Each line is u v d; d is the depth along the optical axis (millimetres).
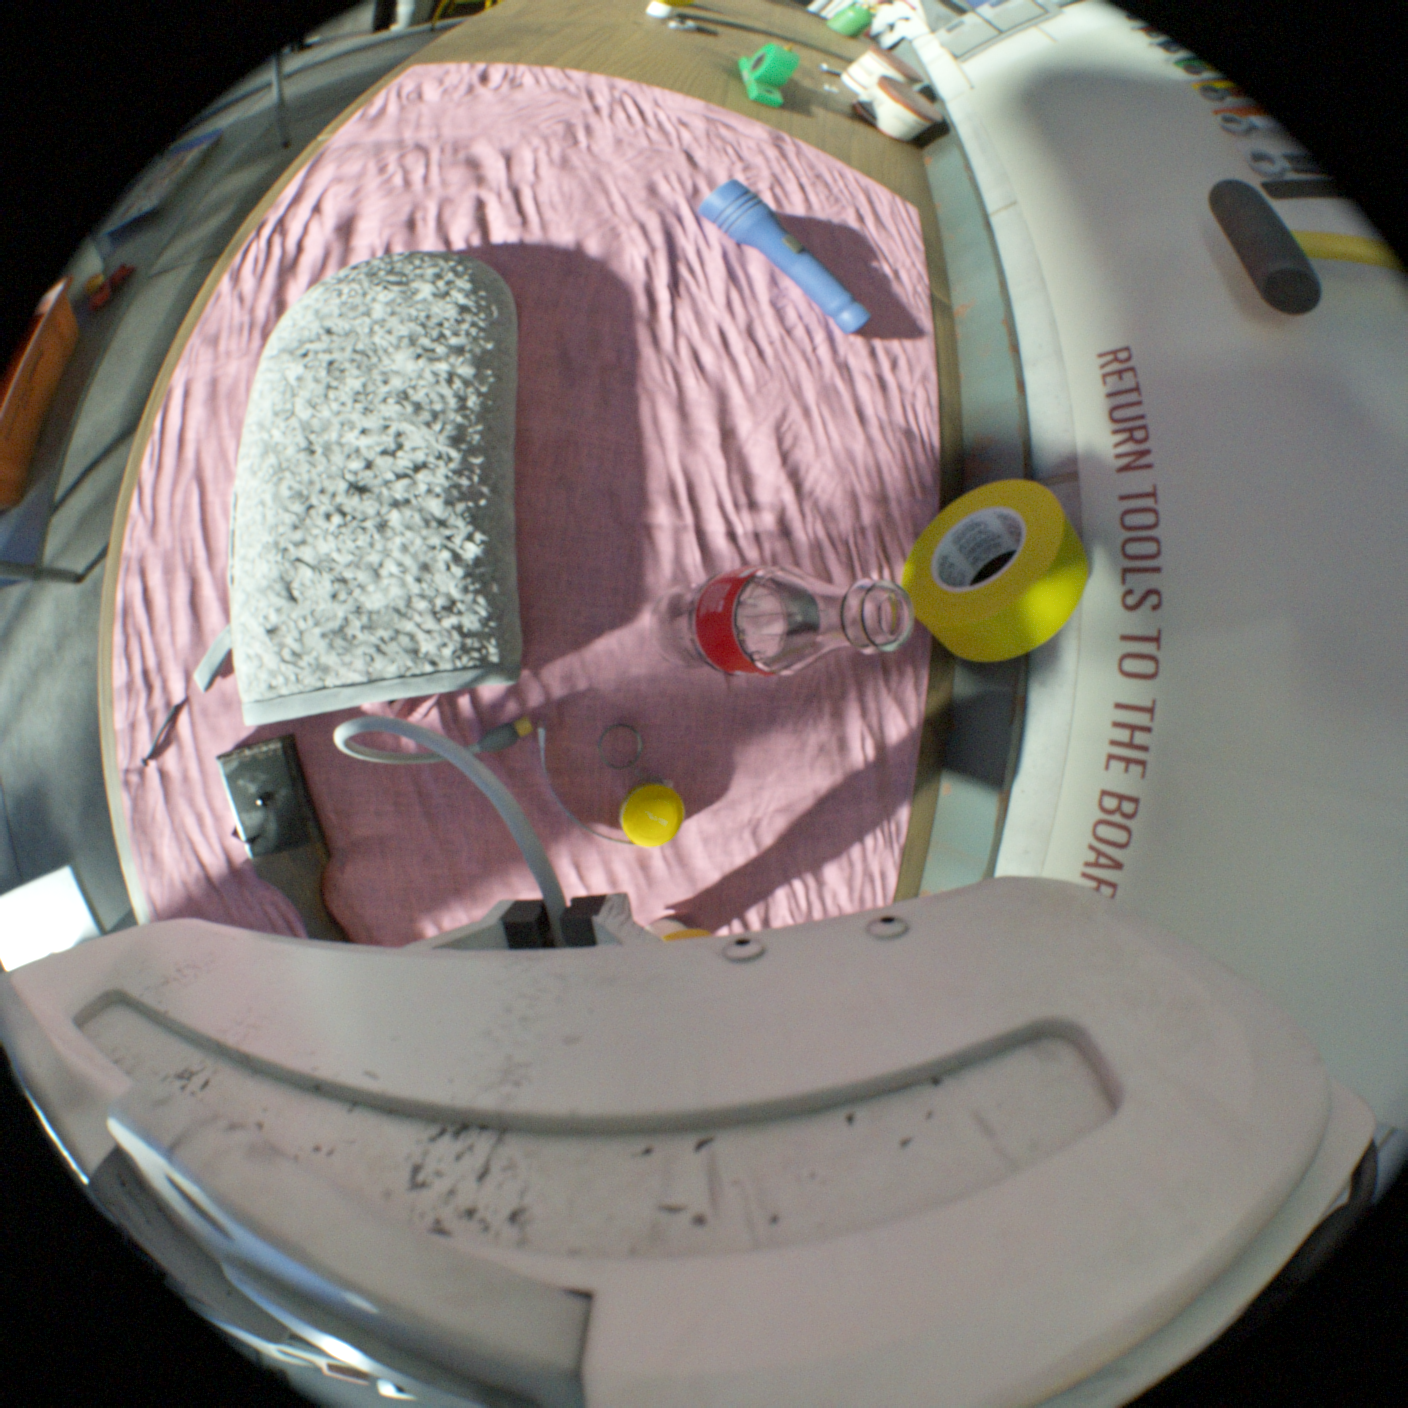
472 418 196
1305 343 86
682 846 315
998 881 72
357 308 145
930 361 366
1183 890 224
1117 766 283
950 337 380
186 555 143
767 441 303
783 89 234
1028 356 331
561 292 221
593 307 232
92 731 458
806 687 344
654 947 67
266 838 179
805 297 298
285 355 133
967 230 328
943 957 53
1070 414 306
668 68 176
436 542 199
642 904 307
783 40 200
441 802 241
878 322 334
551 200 195
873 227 318
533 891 272
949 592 316
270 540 156
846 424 331
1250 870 180
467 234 179
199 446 132
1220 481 193
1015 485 300
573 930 99
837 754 366
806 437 317
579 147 186
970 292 351
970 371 375
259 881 186
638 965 61
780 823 350
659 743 299
